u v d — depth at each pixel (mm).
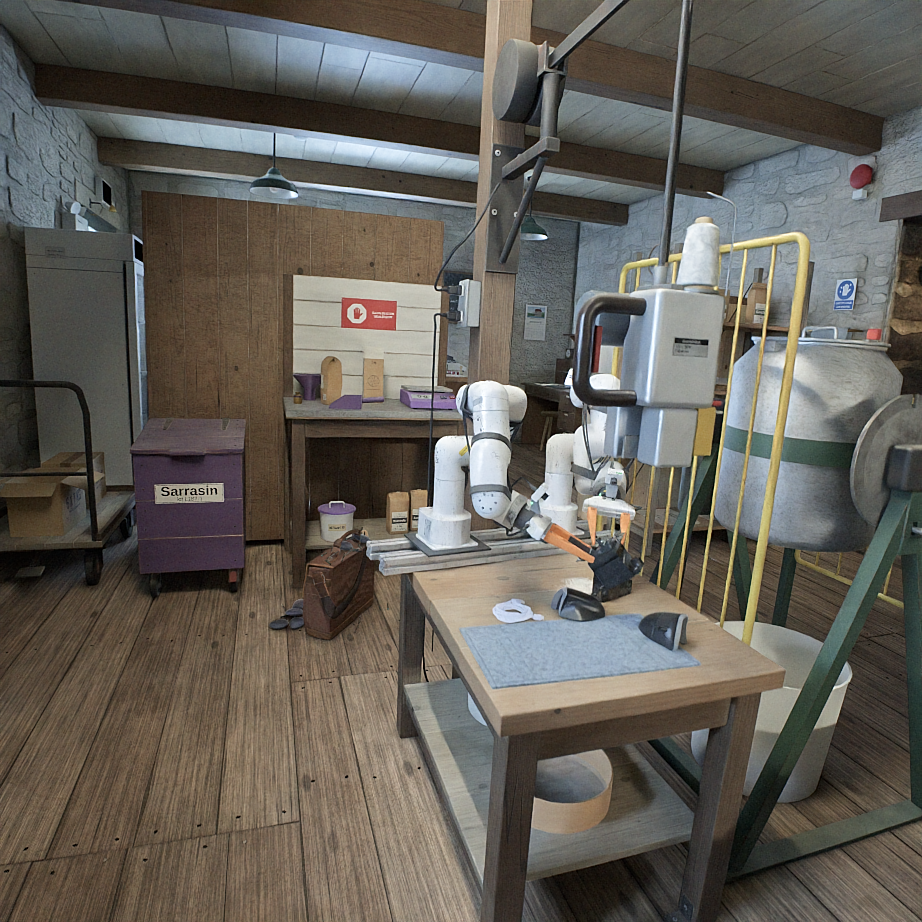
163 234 2934
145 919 1178
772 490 1164
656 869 1376
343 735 1811
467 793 1340
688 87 3153
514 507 1271
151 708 1879
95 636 2294
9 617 2393
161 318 3008
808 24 2655
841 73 3089
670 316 938
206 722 1829
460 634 1187
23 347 3342
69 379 3387
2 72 2982
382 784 1613
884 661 2412
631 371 1000
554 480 1688
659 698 1020
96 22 2950
